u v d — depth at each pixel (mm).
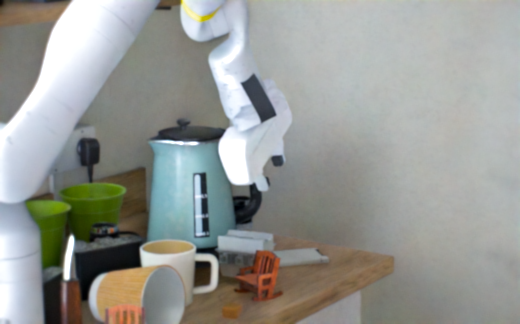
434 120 2442
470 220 2436
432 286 2509
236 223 2226
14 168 1506
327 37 2547
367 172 2549
